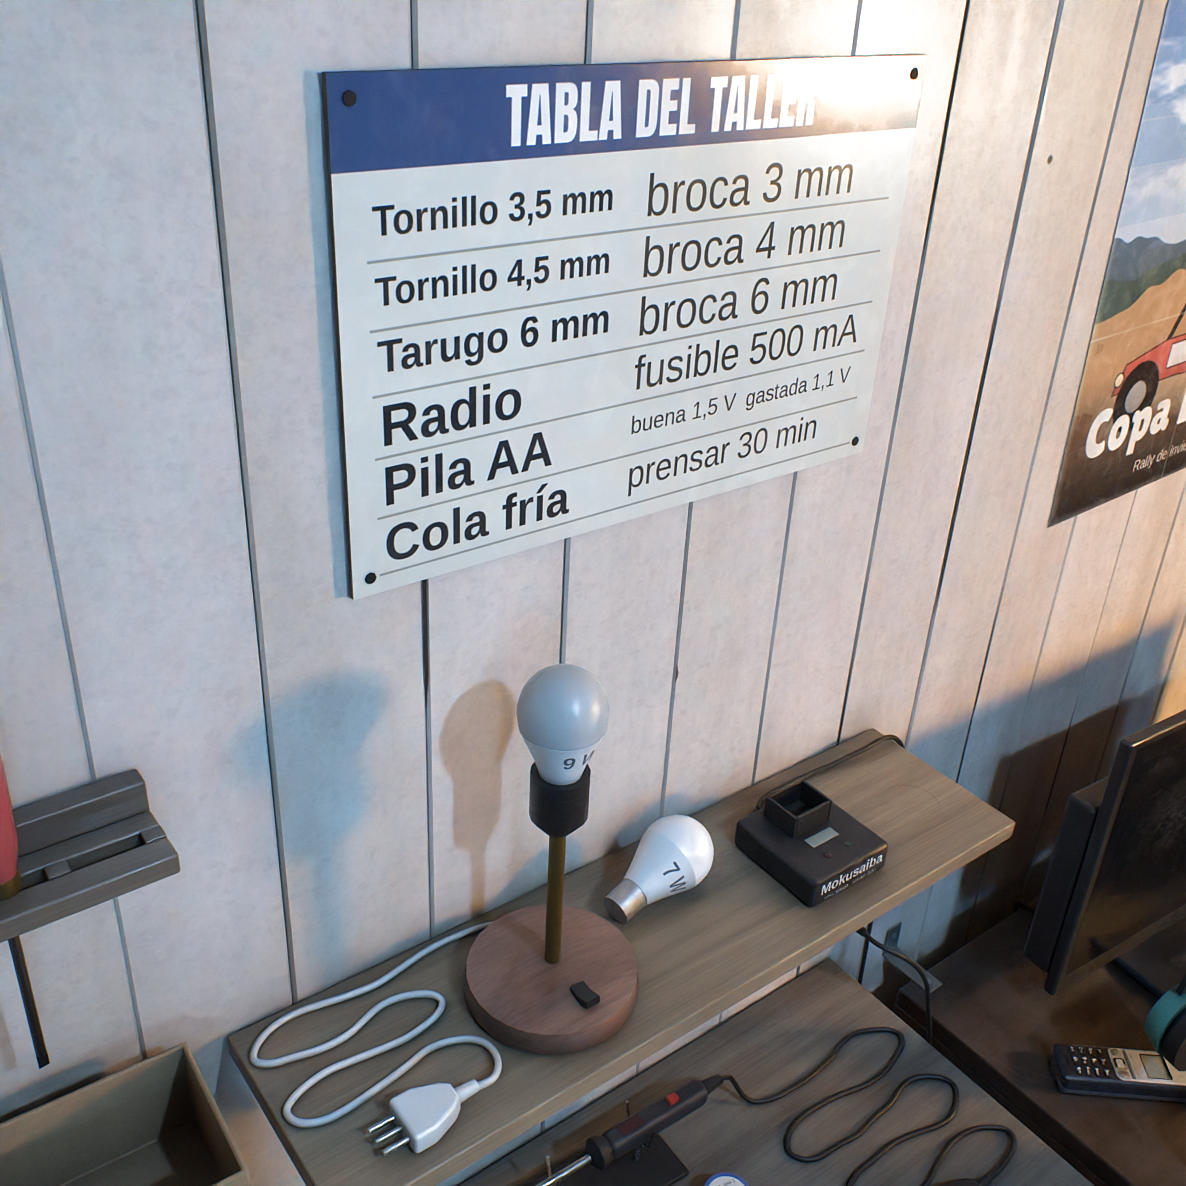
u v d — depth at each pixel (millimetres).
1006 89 940
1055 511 1257
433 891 918
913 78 862
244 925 816
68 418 608
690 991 901
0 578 621
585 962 884
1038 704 1424
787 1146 1139
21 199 555
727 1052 1235
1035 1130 1283
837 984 1321
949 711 1298
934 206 944
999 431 1133
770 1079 1209
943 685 1267
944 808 1104
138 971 778
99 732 691
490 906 965
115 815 698
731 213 811
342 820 831
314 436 697
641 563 908
